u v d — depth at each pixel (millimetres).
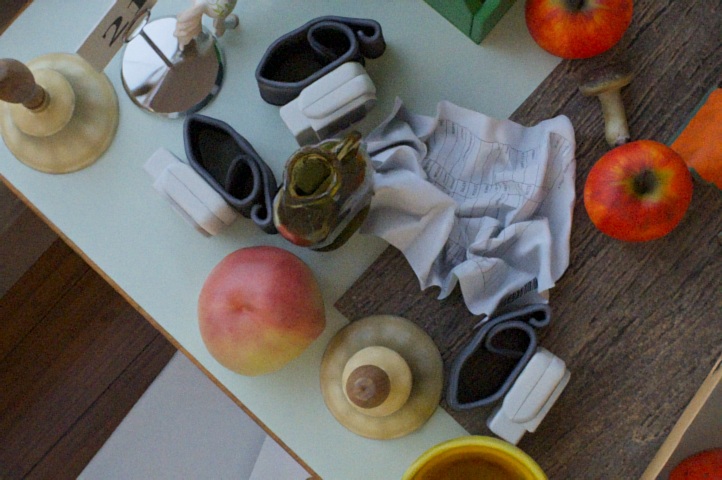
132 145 1104
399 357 1031
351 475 1082
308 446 1085
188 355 1095
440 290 1086
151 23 1103
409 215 1065
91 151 1096
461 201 1089
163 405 1381
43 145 1077
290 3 1106
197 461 1376
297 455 1087
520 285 1065
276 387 1088
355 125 1099
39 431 1840
